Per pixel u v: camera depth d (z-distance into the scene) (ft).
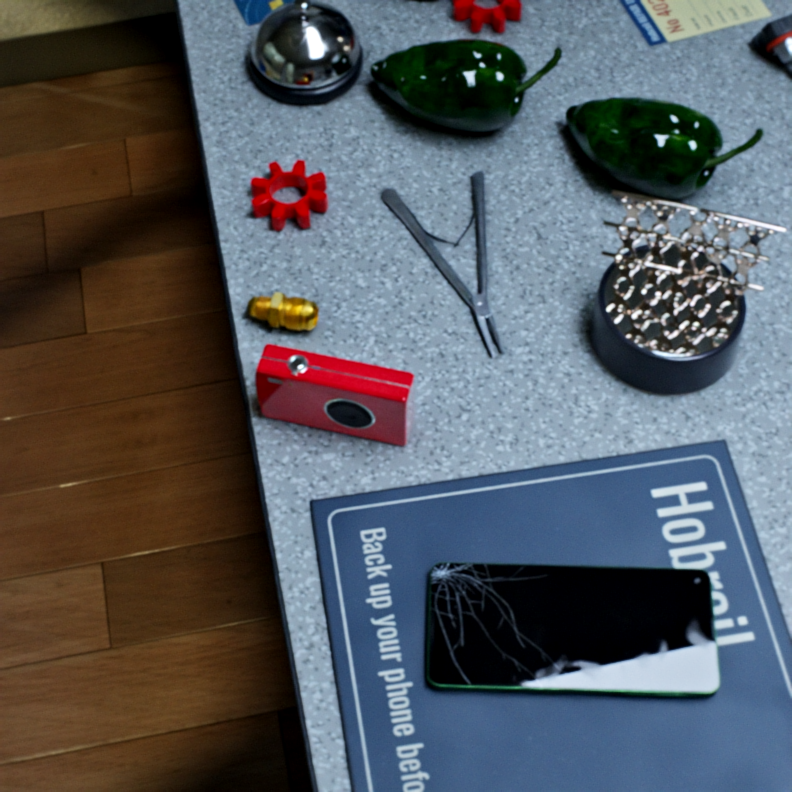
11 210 7.066
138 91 7.511
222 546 6.032
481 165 3.196
